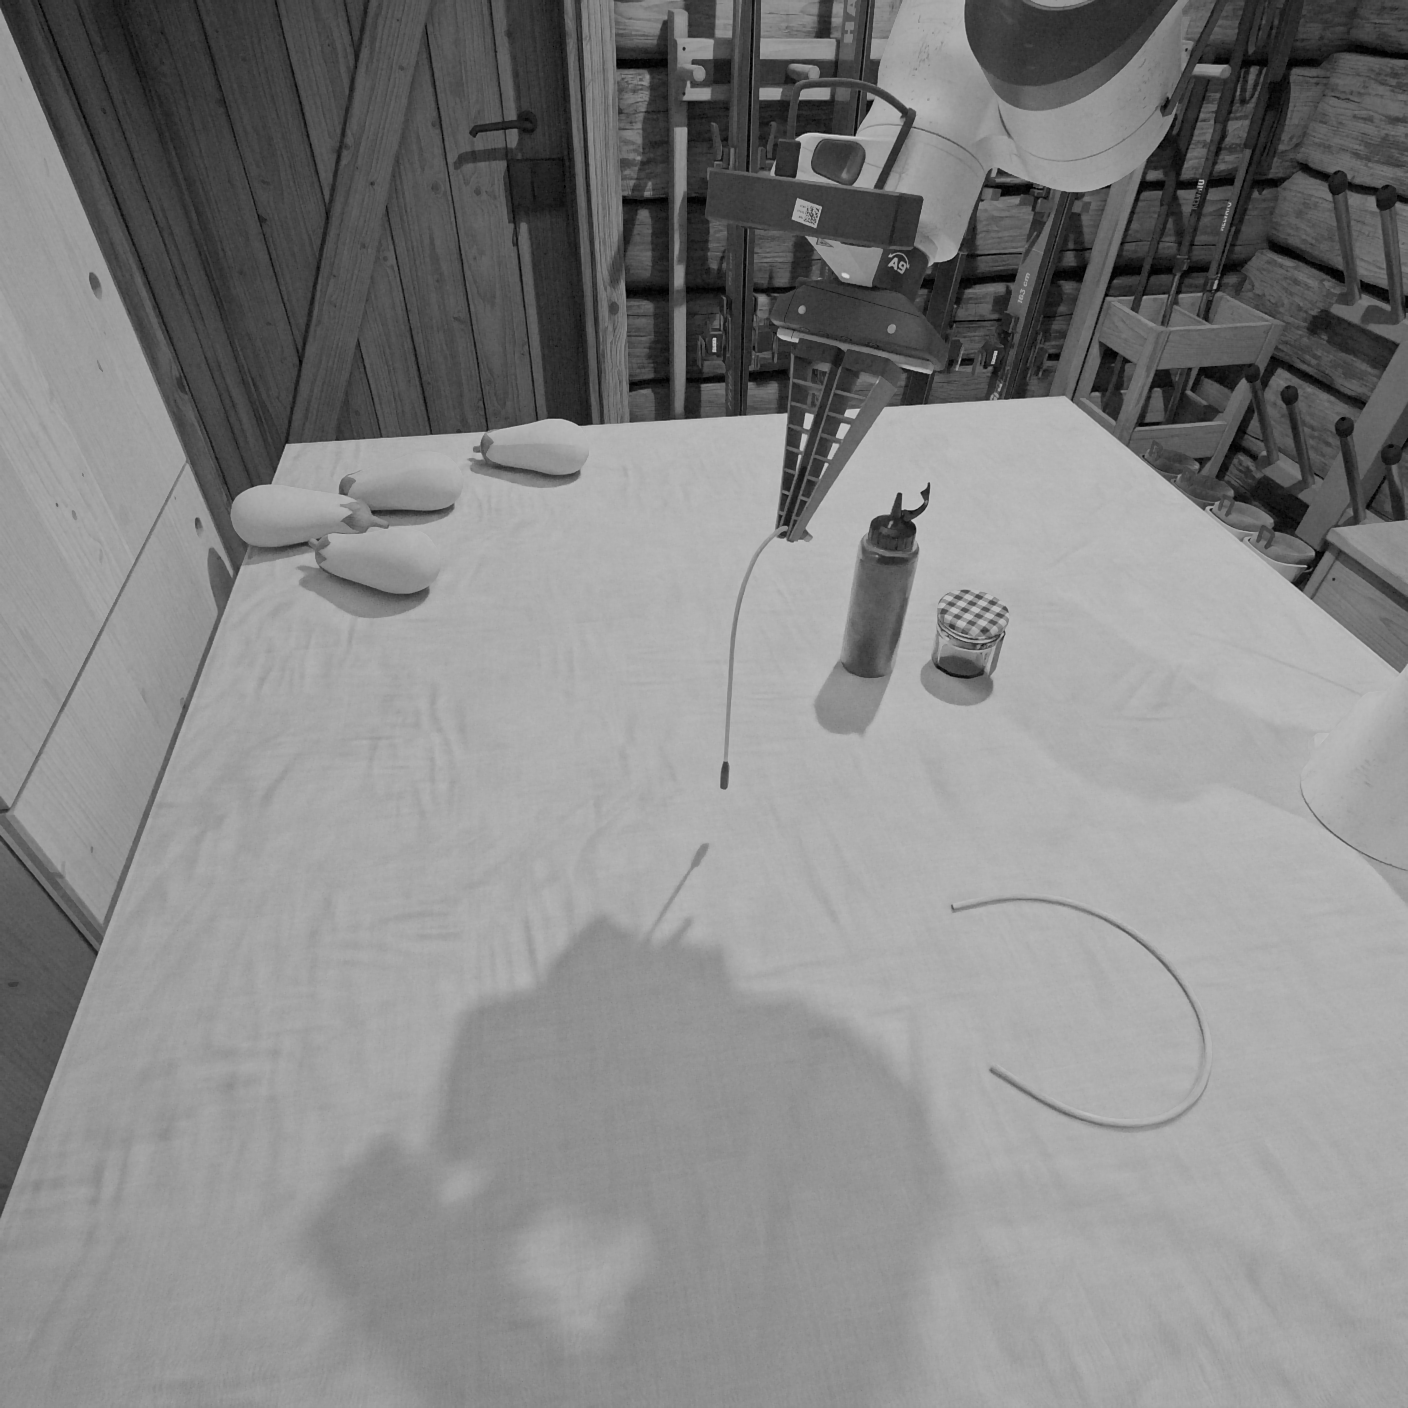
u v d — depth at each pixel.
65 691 0.714
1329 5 1.948
